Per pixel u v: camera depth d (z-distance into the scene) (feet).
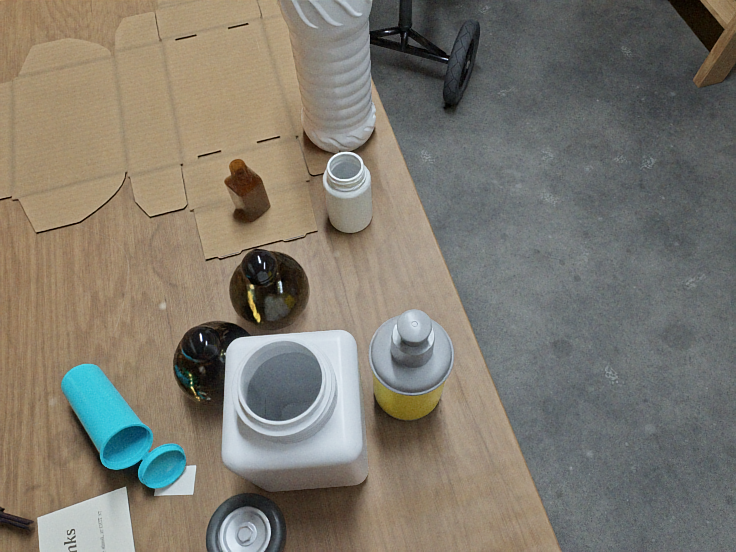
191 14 2.500
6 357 1.801
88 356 1.795
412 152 5.756
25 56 2.424
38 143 2.188
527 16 6.617
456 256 5.195
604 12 6.609
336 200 1.799
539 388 4.615
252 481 1.349
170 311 1.858
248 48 2.392
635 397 4.559
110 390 1.590
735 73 6.115
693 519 4.142
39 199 2.067
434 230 5.328
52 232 2.012
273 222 1.992
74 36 2.472
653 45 6.342
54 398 1.736
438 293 1.859
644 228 5.271
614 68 6.201
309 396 1.710
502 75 6.203
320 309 1.845
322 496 1.585
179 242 1.977
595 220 5.326
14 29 2.504
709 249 5.150
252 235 1.970
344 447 1.197
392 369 1.363
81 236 2.000
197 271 1.923
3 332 1.841
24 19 2.532
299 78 1.868
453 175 5.611
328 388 1.172
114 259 1.954
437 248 1.936
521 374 4.673
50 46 2.433
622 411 4.512
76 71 2.360
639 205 5.387
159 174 2.103
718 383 4.591
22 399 1.737
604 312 4.901
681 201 5.393
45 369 1.779
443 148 5.768
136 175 2.105
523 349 4.770
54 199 2.065
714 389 4.570
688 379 4.613
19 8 2.567
